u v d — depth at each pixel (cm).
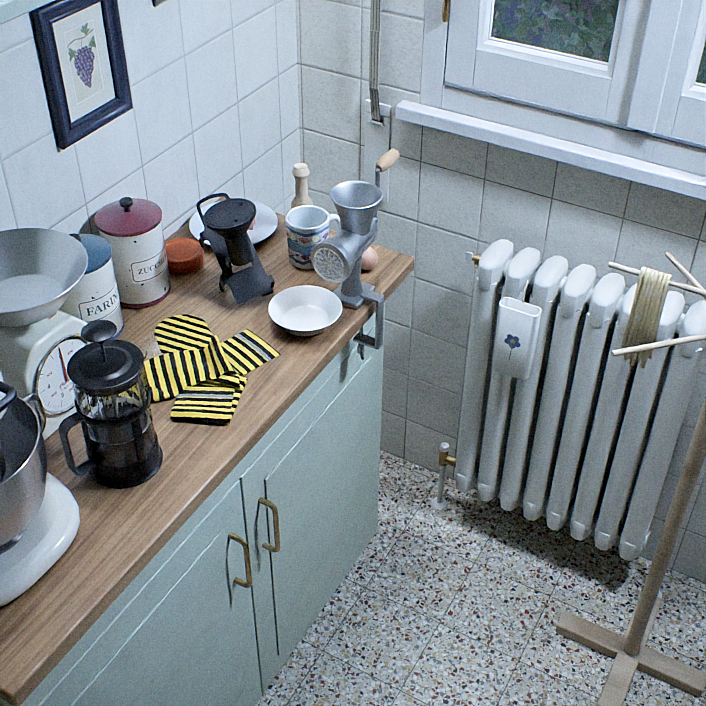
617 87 173.9
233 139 194.8
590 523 220.0
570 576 233.1
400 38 190.8
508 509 229.8
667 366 196.0
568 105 180.7
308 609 205.7
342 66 201.5
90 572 124.6
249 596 176.0
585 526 220.2
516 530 244.0
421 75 193.2
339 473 195.7
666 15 161.2
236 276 167.5
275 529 168.2
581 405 200.4
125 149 166.3
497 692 209.2
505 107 187.6
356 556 224.5
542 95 182.3
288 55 202.8
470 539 241.7
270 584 183.2
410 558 237.0
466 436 223.0
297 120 214.9
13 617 119.2
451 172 202.6
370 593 228.9
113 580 123.6
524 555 237.9
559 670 213.4
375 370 196.0
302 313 166.7
